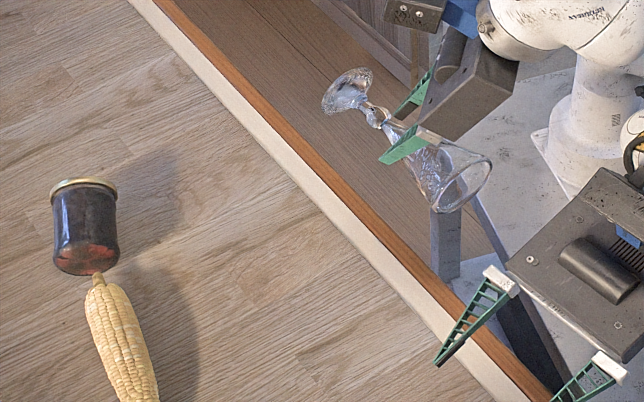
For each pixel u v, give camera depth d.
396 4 0.834
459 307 1.133
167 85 1.379
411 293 1.148
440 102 0.875
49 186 1.270
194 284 1.166
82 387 1.085
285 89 2.388
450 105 0.873
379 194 2.171
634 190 0.786
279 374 1.086
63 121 1.342
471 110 0.872
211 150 1.298
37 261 1.196
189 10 2.587
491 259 1.798
